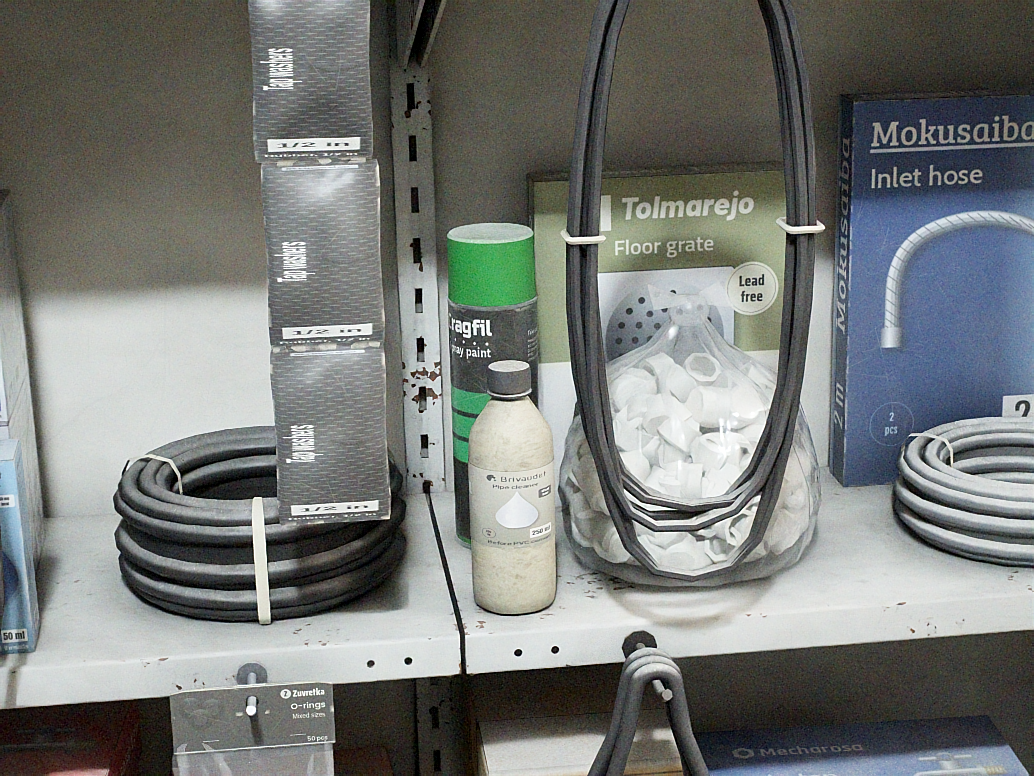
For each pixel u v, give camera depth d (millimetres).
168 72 1428
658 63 1473
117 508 1318
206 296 1480
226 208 1463
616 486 1179
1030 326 1497
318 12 1081
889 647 1643
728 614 1284
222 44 1427
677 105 1484
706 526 1194
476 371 1364
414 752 1614
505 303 1349
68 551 1424
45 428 1494
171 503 1288
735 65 1481
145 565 1292
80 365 1483
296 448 1152
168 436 1508
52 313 1468
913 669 1653
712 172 1430
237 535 1259
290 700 1219
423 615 1294
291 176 1112
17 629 1244
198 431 1510
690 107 1486
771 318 1468
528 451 1255
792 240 1157
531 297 1364
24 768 1355
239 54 1431
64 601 1332
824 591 1317
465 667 1280
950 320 1487
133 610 1314
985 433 1472
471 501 1281
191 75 1431
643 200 1429
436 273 1478
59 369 1482
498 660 1270
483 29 1449
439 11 1219
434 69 1452
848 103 1440
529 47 1457
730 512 1192
